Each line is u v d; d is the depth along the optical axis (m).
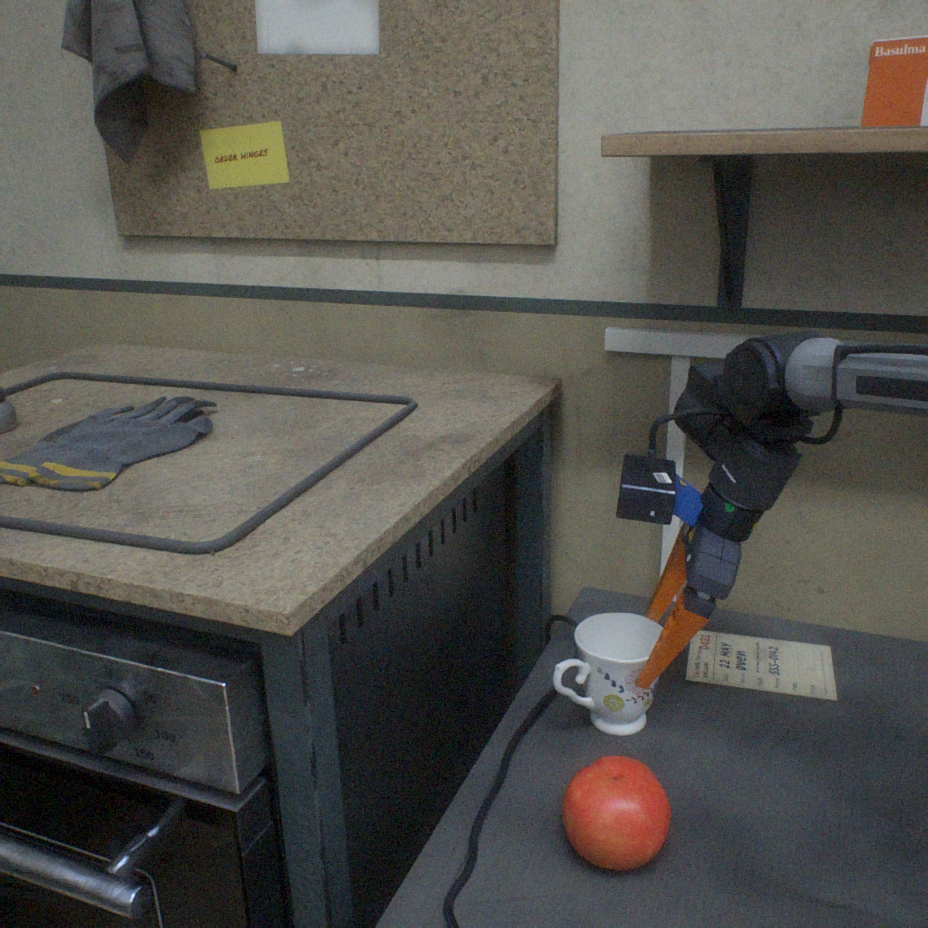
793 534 1.048
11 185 1.315
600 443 1.102
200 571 0.628
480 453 0.854
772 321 0.980
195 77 1.081
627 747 0.860
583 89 0.975
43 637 0.661
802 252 0.946
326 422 0.940
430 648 0.962
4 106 1.273
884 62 0.728
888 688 0.938
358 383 1.080
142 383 1.098
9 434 0.929
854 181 0.907
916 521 0.992
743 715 0.902
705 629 1.056
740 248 0.958
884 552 1.016
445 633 0.997
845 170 0.907
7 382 1.127
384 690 0.868
